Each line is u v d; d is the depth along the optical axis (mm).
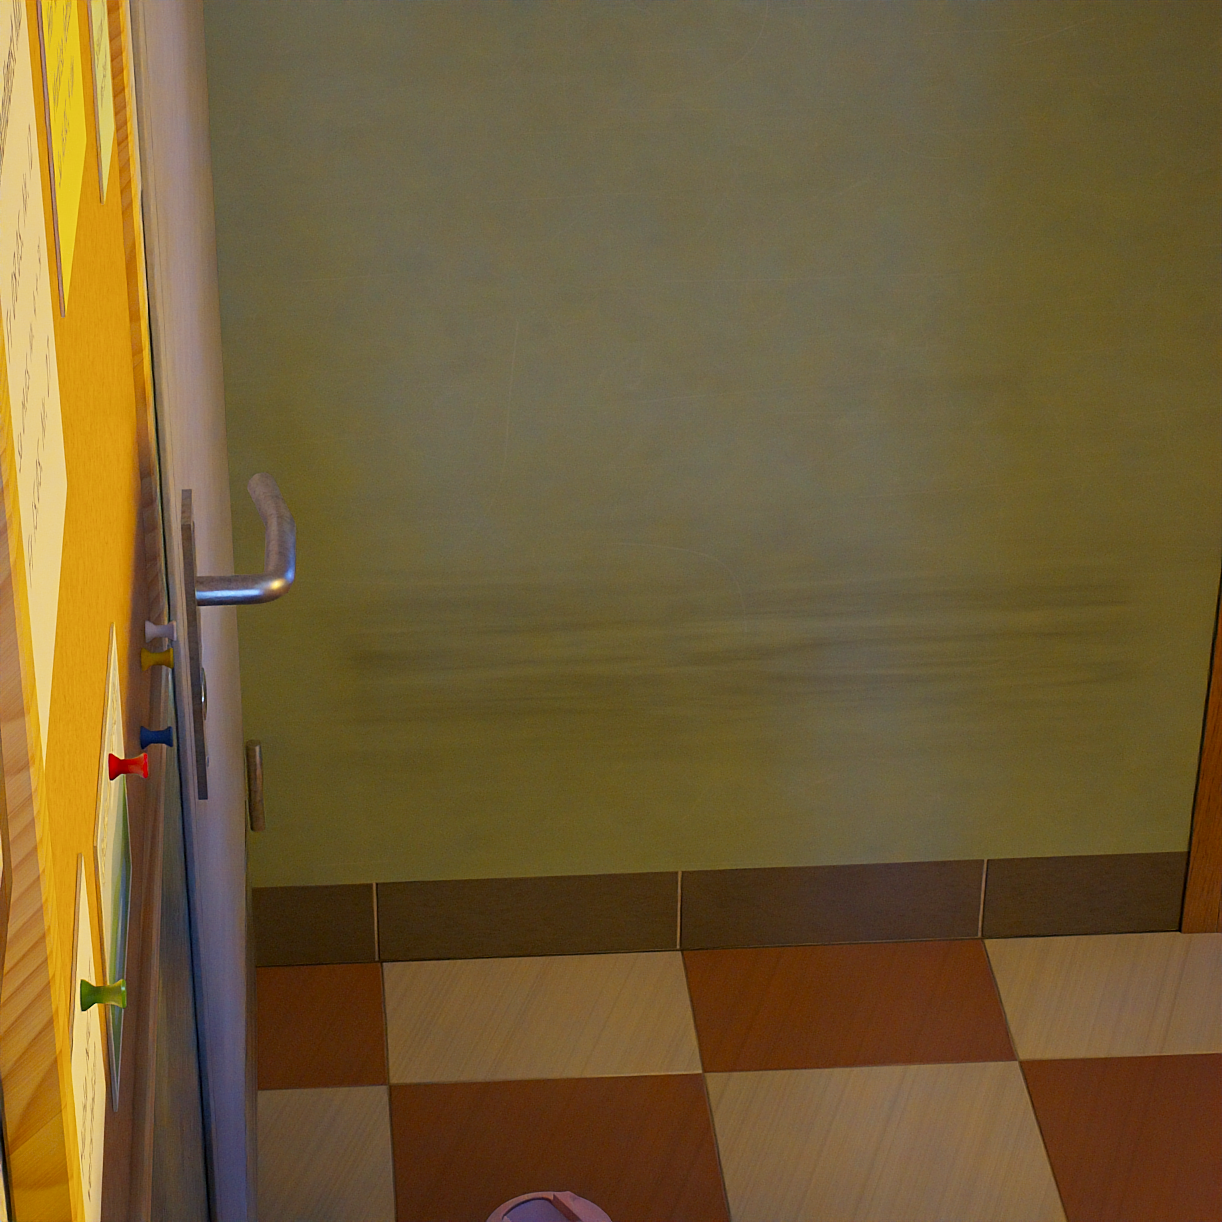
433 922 3405
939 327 3073
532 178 2989
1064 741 3307
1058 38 2932
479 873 3375
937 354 3087
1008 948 3414
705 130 2969
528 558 3189
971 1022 3317
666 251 3028
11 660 805
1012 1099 3218
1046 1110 3203
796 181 2996
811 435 3127
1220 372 3102
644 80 2944
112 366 1300
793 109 2961
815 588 3212
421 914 3399
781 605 3221
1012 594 3220
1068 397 3112
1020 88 2955
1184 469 3154
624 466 3140
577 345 3075
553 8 2908
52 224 1025
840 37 2927
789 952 3420
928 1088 3235
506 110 2956
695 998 3363
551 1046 3307
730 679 3263
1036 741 3307
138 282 1423
